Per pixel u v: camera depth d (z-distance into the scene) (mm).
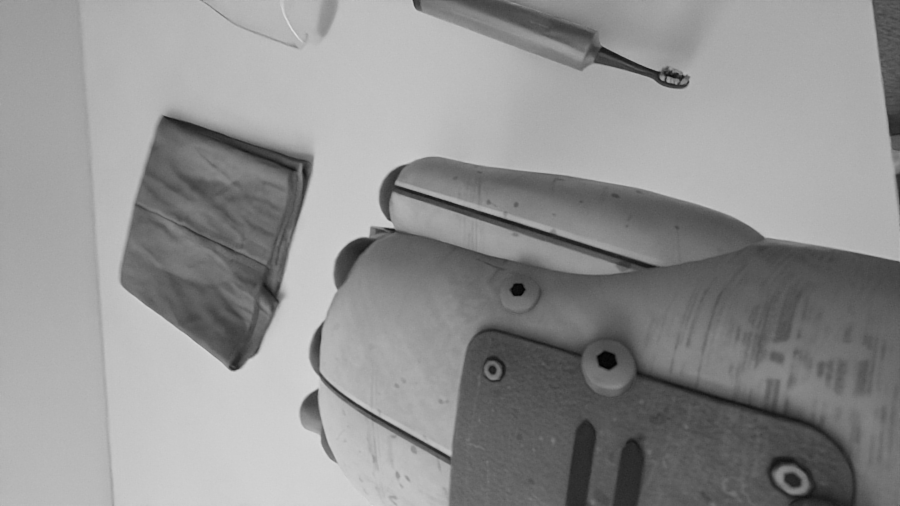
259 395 301
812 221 188
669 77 192
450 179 64
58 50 353
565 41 205
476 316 52
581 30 203
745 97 197
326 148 280
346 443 67
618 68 207
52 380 326
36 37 339
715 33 201
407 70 259
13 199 314
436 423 53
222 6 312
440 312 55
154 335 340
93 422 350
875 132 181
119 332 355
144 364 344
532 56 232
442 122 251
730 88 199
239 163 289
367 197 269
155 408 340
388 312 60
